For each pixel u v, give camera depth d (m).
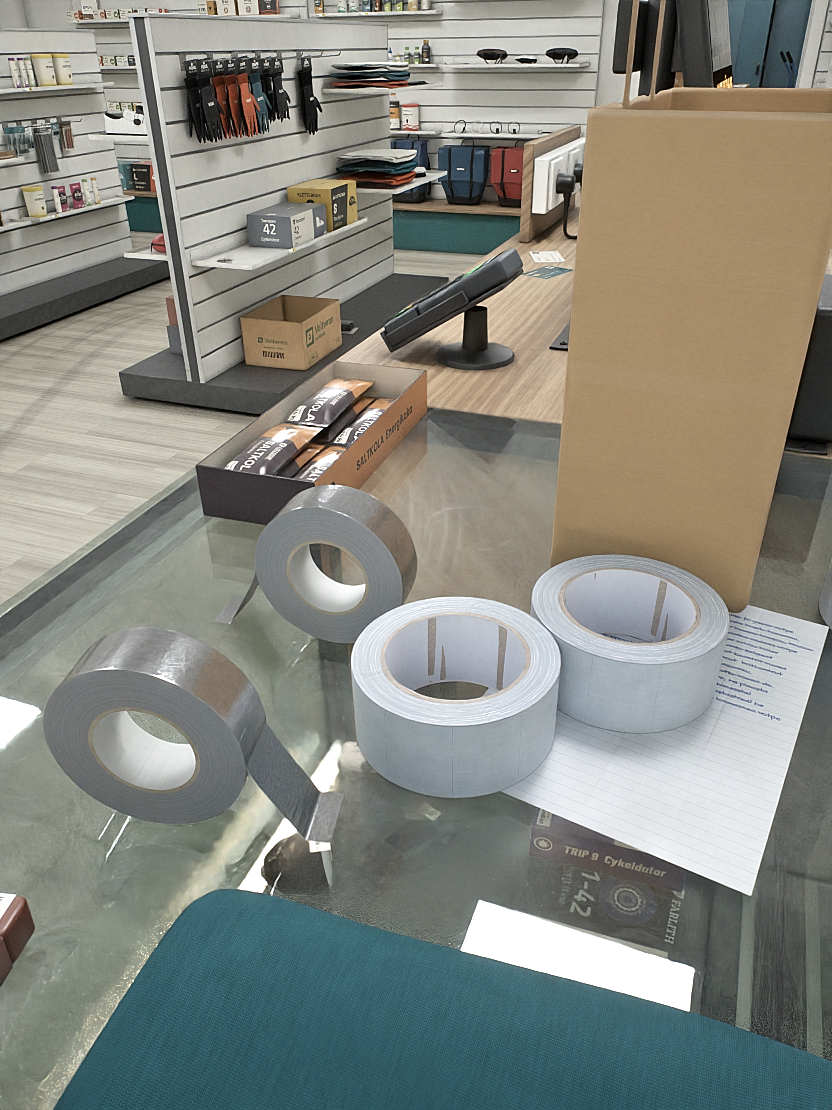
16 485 2.850
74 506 2.714
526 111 5.641
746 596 0.561
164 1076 0.268
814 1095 0.268
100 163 5.087
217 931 0.303
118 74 6.539
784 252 0.451
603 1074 0.281
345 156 3.930
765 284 0.463
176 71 2.870
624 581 0.528
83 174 4.990
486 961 0.317
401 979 0.298
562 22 5.314
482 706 0.417
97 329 4.428
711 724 0.476
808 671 0.515
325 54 3.768
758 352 0.482
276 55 3.411
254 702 0.402
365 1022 0.287
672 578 0.514
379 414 0.825
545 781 0.441
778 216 0.445
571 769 0.448
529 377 0.976
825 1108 0.264
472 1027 0.289
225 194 3.255
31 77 4.416
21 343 4.232
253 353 3.495
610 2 5.188
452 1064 0.282
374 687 0.431
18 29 4.379
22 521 2.632
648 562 0.531
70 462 3.004
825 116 0.415
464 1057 0.284
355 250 4.402
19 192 4.573
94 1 6.252
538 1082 0.280
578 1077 0.281
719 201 0.453
